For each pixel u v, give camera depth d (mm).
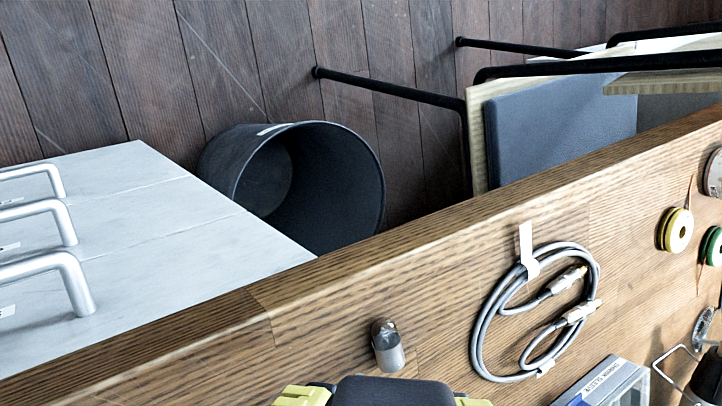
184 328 229
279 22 958
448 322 306
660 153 411
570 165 389
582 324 380
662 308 475
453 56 1220
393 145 1174
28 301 290
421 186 1250
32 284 312
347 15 1036
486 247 312
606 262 398
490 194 349
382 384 93
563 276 356
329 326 255
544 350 374
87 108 809
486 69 681
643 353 473
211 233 360
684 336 520
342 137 791
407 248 282
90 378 202
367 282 263
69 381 201
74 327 255
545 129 747
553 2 1382
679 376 535
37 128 777
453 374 320
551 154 768
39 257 249
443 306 301
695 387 467
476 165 712
